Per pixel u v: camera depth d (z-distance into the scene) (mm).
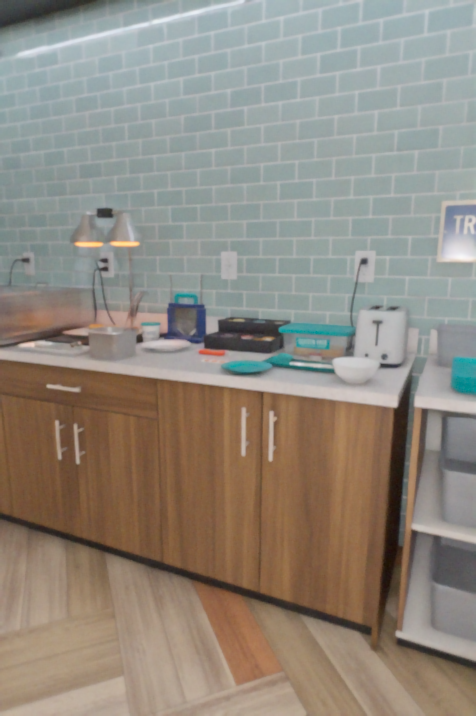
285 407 1465
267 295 2121
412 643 1519
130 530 1833
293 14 1862
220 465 1605
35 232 2617
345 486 1431
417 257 1838
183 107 2122
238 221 2115
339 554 1481
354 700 1346
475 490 1333
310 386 1389
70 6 2248
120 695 1359
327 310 2021
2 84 2522
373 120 1813
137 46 2161
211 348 1953
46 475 1973
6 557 1988
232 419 1552
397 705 1332
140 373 1638
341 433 1406
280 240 2050
